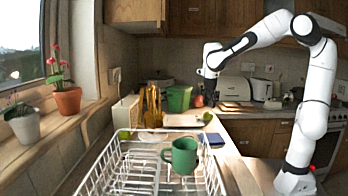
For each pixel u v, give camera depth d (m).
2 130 0.349
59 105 0.541
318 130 0.414
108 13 0.750
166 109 1.185
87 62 0.730
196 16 1.234
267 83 1.321
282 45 1.283
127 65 1.270
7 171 0.237
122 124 0.771
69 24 0.680
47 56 0.600
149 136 0.765
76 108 0.576
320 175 1.273
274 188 0.610
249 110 1.130
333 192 1.166
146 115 0.751
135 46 1.508
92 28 0.687
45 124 0.480
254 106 1.209
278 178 0.615
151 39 1.586
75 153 0.556
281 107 1.168
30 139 0.350
